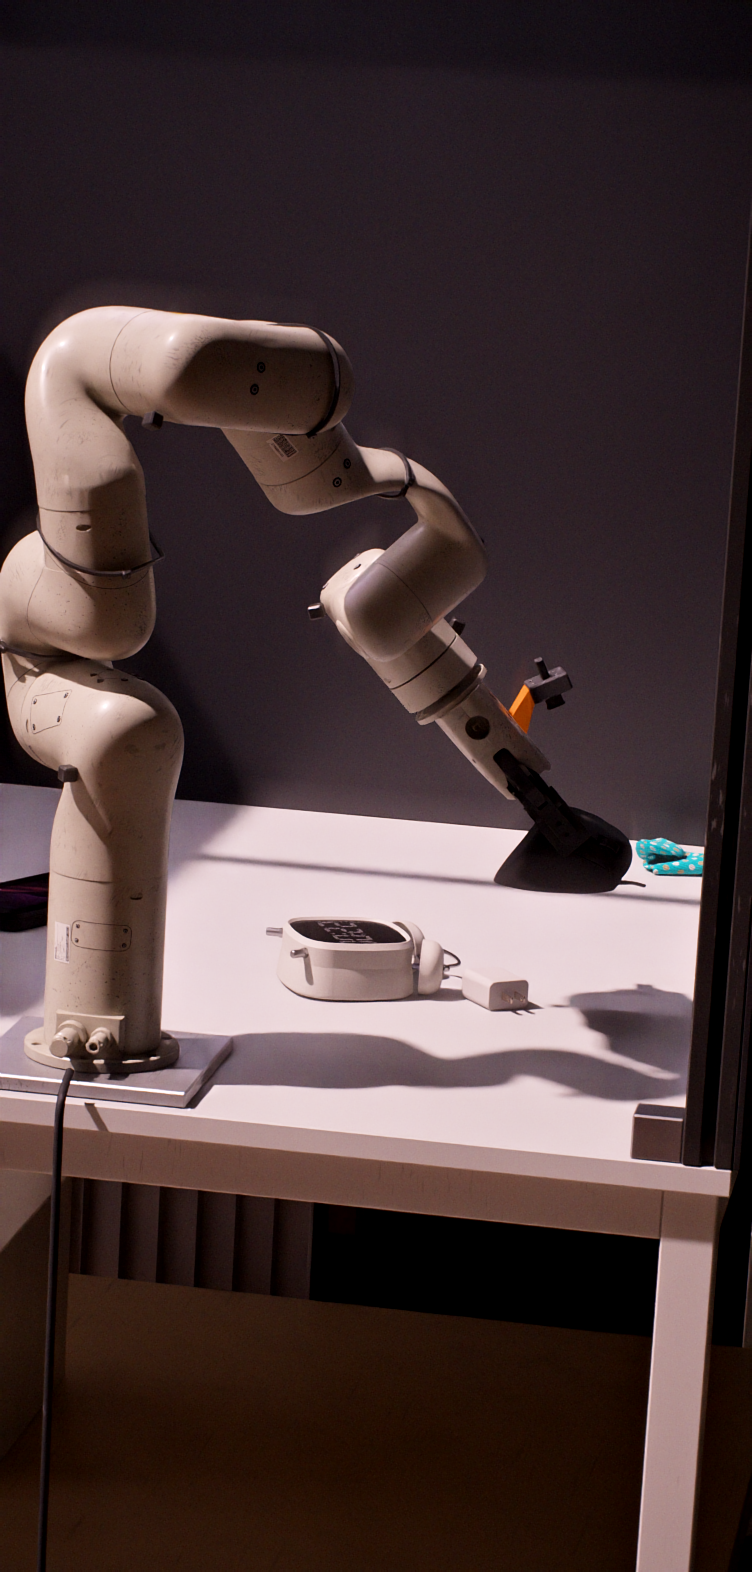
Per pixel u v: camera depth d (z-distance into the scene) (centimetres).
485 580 421.8
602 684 421.7
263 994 353.6
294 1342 421.4
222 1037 333.9
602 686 421.7
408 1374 413.7
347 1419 400.1
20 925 370.9
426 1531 372.7
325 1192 316.4
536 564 420.5
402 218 415.9
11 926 370.5
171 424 424.5
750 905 304.8
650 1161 310.3
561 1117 320.8
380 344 418.9
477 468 419.6
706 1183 309.7
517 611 421.8
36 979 354.5
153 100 418.2
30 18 418.8
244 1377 410.2
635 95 409.3
